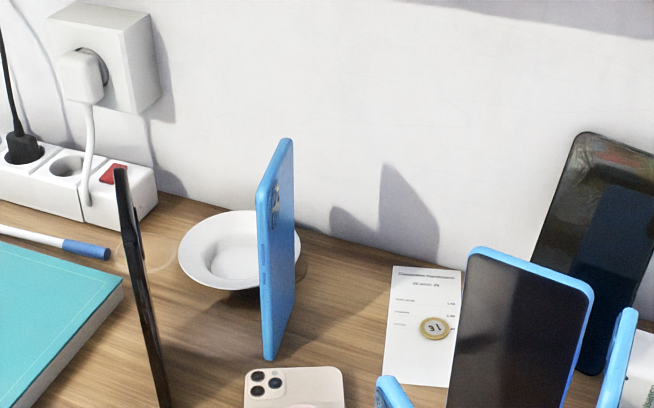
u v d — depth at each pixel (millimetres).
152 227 722
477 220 633
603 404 353
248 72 646
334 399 544
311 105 638
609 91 524
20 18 723
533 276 424
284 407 539
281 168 515
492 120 576
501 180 602
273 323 558
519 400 478
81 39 646
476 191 618
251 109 667
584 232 551
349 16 577
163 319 625
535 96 550
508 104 562
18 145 737
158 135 733
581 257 555
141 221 730
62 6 692
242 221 693
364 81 604
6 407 530
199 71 668
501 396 485
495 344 465
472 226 639
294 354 592
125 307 637
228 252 683
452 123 592
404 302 634
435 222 653
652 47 494
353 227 695
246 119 676
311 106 639
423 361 583
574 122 548
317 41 601
